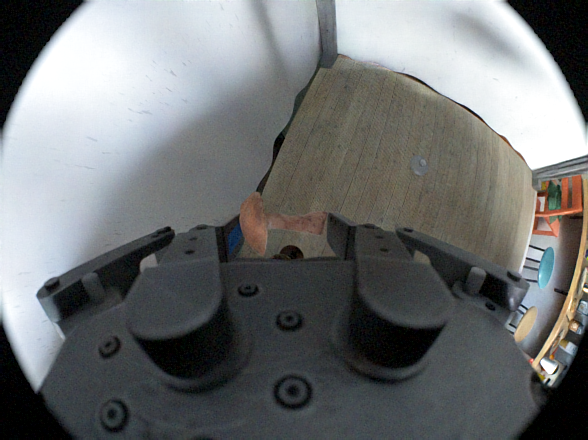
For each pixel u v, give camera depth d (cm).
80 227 7.6
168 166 17.6
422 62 25.5
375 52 30.6
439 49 17.7
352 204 40.1
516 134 19.2
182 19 6.5
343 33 28.2
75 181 6.3
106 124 7.5
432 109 32.5
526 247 23.8
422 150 34.8
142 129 11.7
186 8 5.6
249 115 28.2
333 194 41.0
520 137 18.1
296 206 43.3
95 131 6.8
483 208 30.3
